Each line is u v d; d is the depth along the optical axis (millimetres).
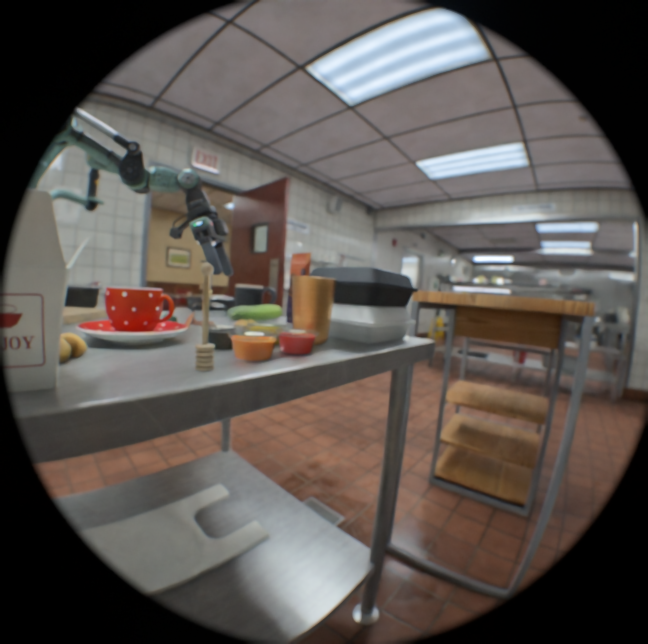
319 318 470
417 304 930
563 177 3051
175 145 2594
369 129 2680
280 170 3582
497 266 9796
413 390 3061
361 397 2731
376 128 2648
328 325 488
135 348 361
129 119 2239
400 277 593
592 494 1271
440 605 765
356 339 543
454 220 4335
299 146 3124
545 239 6541
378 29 1488
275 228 2751
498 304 790
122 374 254
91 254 2207
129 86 1986
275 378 311
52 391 191
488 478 1402
